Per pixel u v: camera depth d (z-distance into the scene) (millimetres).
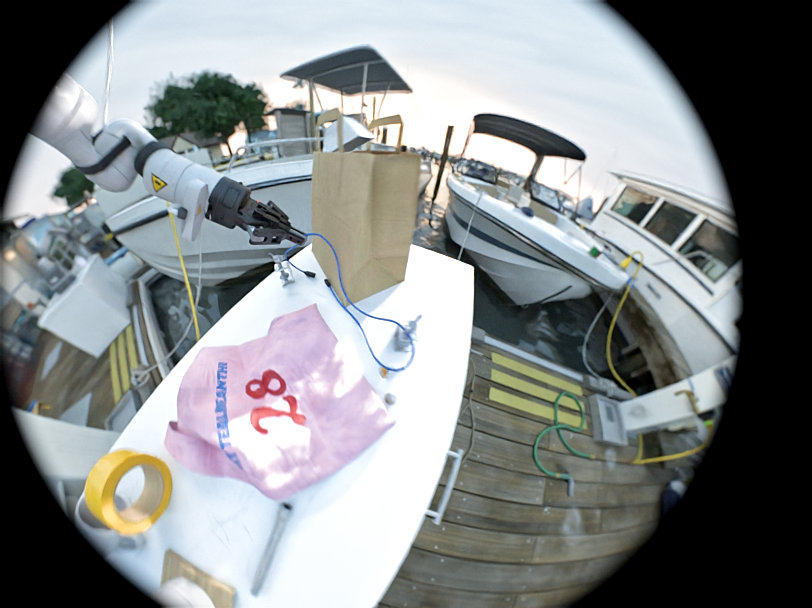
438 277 420
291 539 82
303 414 195
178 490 81
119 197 748
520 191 2892
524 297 1147
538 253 779
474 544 223
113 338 625
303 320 276
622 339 978
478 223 1250
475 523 289
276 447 144
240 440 128
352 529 100
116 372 482
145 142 73
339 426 186
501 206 897
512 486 365
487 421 600
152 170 92
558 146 1494
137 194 936
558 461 373
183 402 137
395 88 1866
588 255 555
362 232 247
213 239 927
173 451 102
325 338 273
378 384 241
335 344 278
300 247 1621
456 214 1846
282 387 218
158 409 149
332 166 221
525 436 511
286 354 236
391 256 339
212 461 123
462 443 546
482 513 314
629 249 980
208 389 164
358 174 186
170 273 922
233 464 132
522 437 512
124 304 811
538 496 292
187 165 122
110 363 500
